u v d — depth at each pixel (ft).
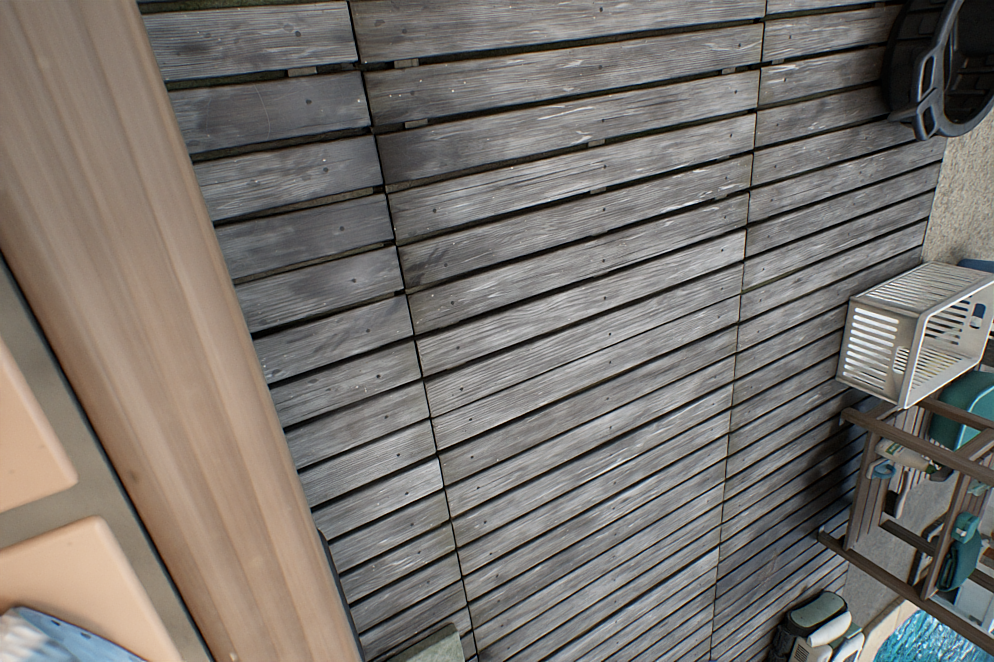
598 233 4.258
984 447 6.245
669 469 5.659
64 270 0.208
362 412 3.682
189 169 0.226
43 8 0.182
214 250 0.237
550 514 4.970
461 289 3.743
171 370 0.238
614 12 3.620
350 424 3.667
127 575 0.261
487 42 3.271
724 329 5.377
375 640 4.422
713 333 5.331
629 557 5.828
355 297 3.391
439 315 3.725
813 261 5.690
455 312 3.779
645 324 4.755
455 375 3.953
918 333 5.724
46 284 0.208
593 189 4.013
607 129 3.895
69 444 0.234
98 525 0.247
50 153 0.195
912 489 9.453
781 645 8.340
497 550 4.781
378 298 3.494
